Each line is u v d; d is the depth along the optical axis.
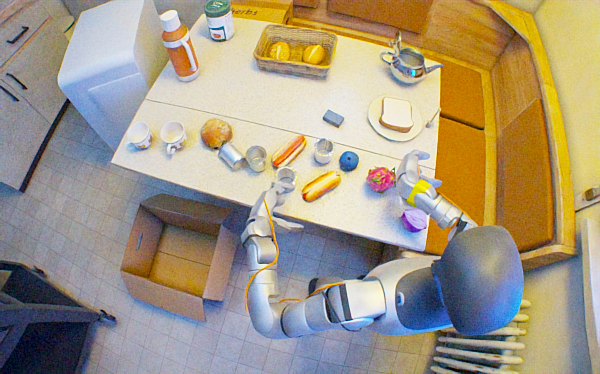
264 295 0.600
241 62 1.144
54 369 1.108
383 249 1.634
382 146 1.018
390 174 0.904
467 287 0.317
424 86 1.128
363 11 1.523
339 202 0.939
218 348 1.405
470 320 0.310
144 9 1.156
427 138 1.037
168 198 1.482
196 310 1.260
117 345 1.356
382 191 0.913
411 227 0.860
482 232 0.346
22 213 1.610
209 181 0.953
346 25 1.692
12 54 1.305
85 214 1.642
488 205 1.300
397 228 0.912
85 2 1.910
